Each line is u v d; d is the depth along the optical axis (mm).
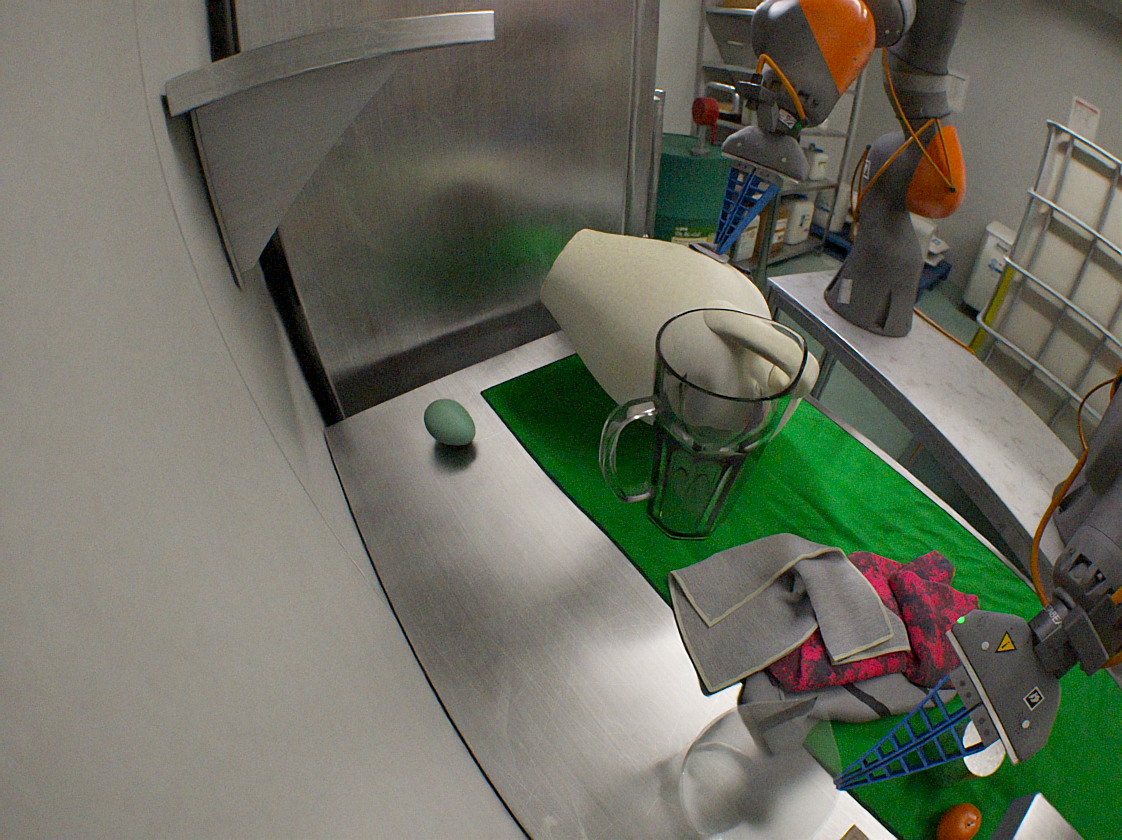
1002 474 621
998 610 424
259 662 97
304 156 285
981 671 202
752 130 511
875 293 892
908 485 590
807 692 381
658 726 383
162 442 96
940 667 379
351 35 187
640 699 404
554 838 300
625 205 860
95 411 64
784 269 2982
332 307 628
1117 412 169
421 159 579
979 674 202
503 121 613
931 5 432
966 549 500
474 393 726
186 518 95
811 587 446
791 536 514
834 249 3347
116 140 88
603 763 356
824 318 958
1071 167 686
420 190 607
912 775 302
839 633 409
